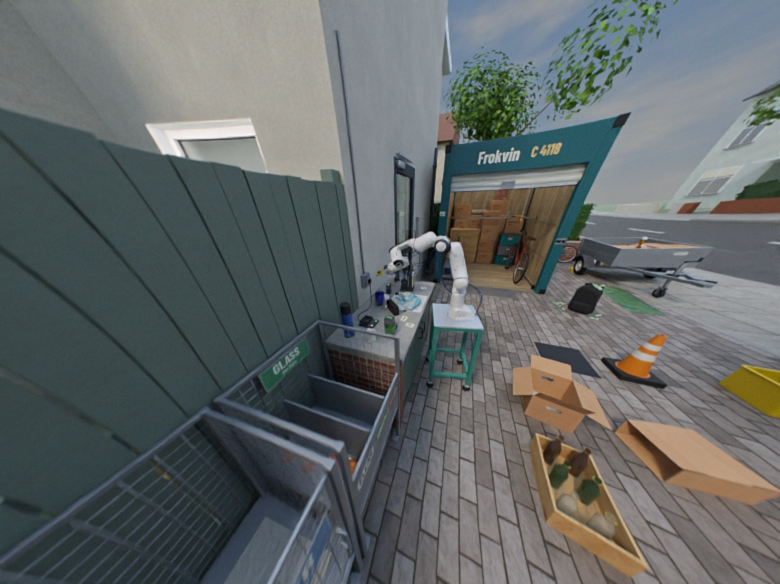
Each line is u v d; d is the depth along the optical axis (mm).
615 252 3866
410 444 1483
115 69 1519
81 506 549
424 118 2952
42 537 523
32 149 452
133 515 660
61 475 540
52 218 470
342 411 1258
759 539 1230
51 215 469
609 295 3667
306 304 1159
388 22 1629
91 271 508
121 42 1422
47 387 493
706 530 1220
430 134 3453
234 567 876
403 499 1226
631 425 1524
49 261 472
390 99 1813
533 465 1367
